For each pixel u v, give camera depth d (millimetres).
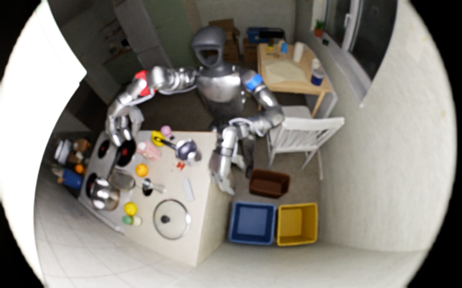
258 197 1331
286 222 1157
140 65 2405
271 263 515
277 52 1242
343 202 779
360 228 496
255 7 1686
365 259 257
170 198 551
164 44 1997
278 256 625
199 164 592
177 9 1424
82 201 573
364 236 429
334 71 943
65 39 963
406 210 189
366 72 619
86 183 662
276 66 1090
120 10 1181
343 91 852
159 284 217
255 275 382
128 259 286
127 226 512
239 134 434
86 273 101
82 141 874
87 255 169
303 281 281
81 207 515
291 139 1077
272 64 1110
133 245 421
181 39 1919
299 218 1148
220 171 405
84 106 3321
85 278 83
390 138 385
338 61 848
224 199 887
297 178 1346
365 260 249
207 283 296
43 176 431
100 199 567
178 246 455
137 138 758
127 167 673
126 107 316
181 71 412
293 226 1123
